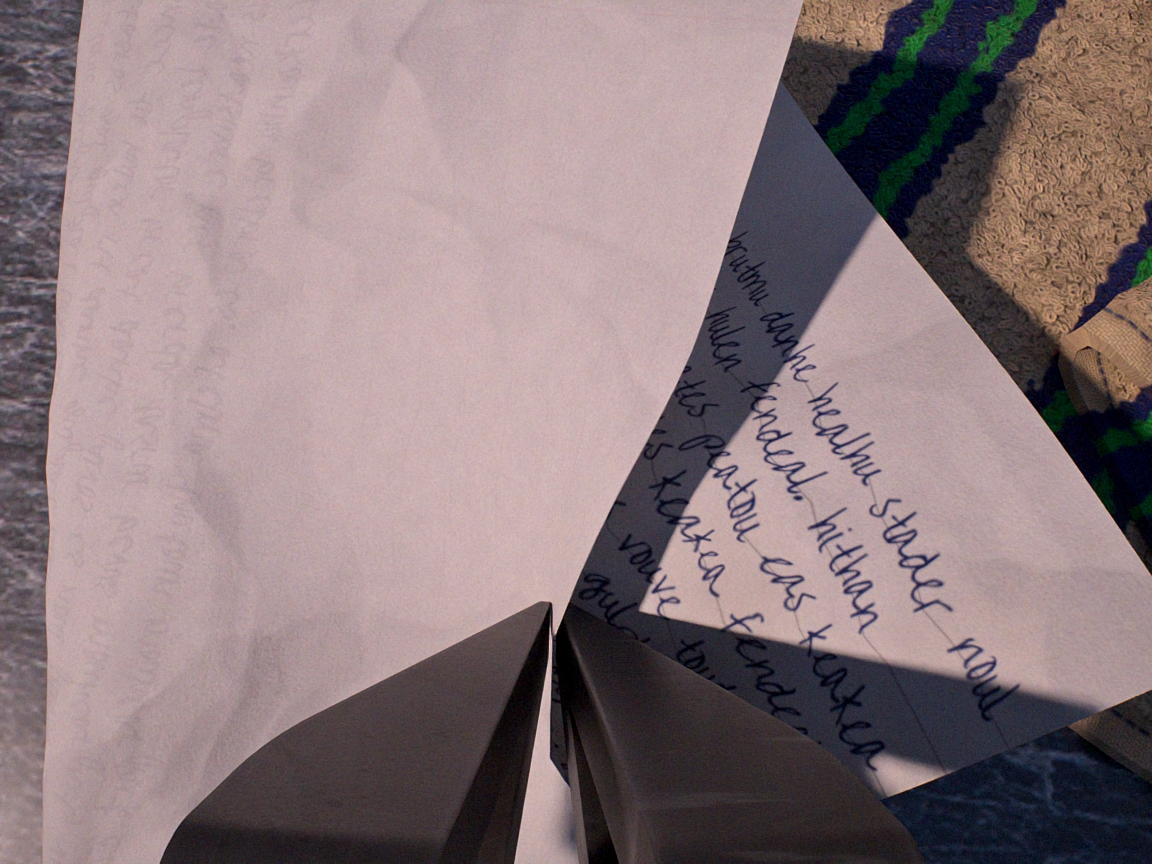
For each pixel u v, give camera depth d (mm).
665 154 134
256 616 153
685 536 136
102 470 154
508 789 115
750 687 131
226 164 159
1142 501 180
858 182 202
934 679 121
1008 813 172
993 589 120
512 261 144
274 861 67
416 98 153
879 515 128
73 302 163
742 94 131
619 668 110
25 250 197
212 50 161
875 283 150
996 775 174
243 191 158
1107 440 184
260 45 160
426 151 152
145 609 151
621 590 140
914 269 150
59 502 156
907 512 127
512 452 145
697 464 138
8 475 183
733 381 145
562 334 138
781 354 146
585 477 131
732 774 81
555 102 145
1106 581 118
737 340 150
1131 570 117
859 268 153
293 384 155
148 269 158
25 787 168
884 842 70
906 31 213
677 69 137
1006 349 193
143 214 160
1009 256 198
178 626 151
